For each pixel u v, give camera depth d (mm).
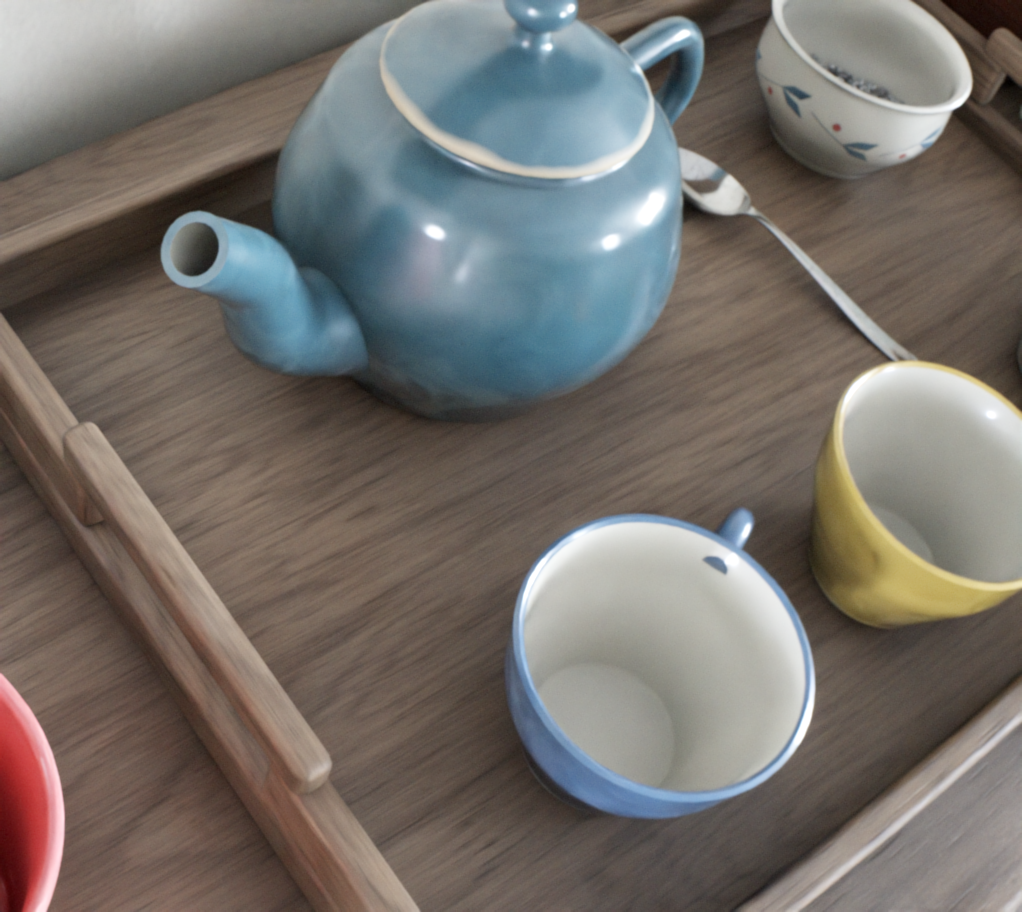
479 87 377
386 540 451
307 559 447
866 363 496
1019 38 573
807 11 549
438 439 472
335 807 361
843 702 422
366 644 432
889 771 409
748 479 466
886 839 406
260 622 435
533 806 404
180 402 479
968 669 428
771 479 467
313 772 354
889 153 512
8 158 575
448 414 456
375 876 351
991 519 421
